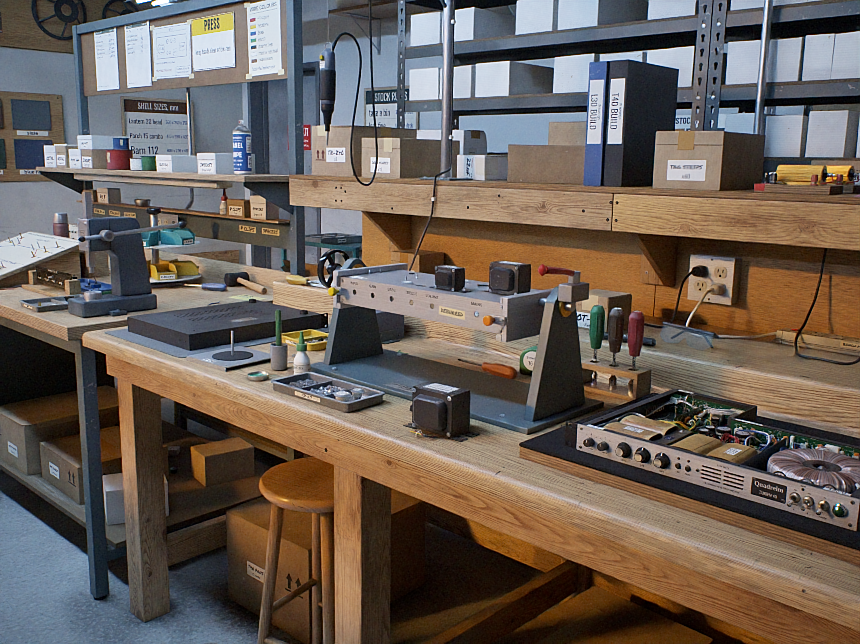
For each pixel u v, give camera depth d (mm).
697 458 1238
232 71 3202
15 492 3491
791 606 1087
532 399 1582
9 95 5648
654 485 1244
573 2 2565
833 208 1625
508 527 1410
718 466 1216
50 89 5849
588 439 1356
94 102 6084
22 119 5724
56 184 5969
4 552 2966
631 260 2302
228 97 6874
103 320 2532
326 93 2038
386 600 1837
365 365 1986
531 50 3014
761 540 1123
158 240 3245
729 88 2249
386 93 5777
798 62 2121
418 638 2476
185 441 3626
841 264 1927
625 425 1393
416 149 2545
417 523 2722
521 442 1417
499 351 2160
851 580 1019
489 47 2788
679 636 2078
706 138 1845
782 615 1097
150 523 2500
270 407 1758
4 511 3304
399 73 3086
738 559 1077
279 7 2957
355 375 1893
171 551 2596
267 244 3161
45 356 3590
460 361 2091
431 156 2593
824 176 1725
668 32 2348
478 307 1628
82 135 3722
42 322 2546
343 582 1813
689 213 1832
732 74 2245
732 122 2268
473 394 1756
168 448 3466
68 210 6056
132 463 2451
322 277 2027
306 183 2738
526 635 2071
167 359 2065
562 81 2617
